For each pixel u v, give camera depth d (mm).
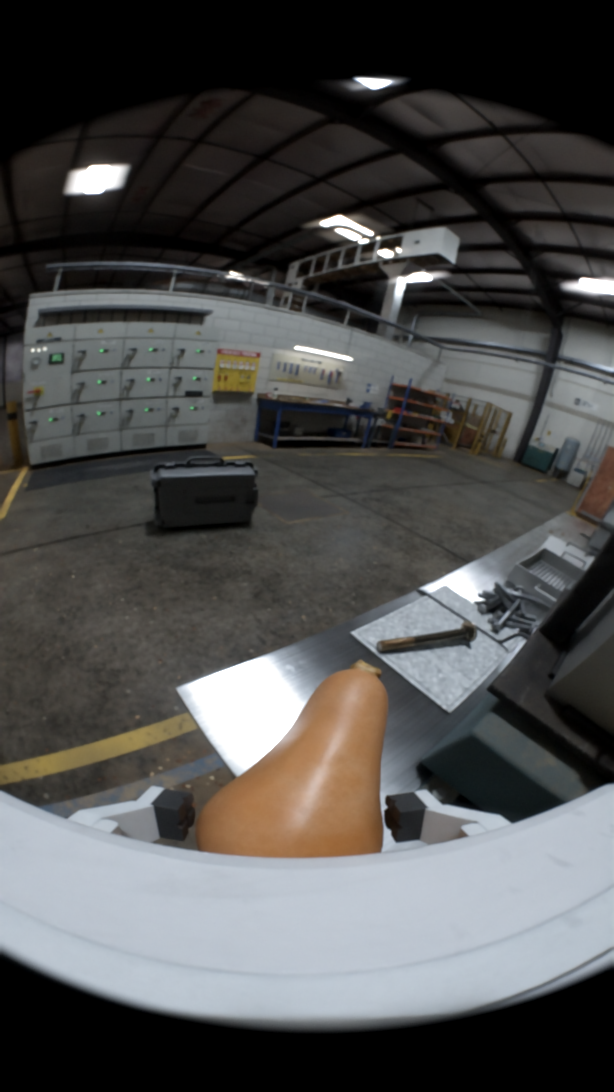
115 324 2267
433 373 6265
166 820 61
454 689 379
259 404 4521
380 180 2092
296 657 406
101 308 2082
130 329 2420
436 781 248
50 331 1850
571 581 705
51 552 1566
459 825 57
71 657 1003
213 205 3357
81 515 2021
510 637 451
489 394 10373
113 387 2814
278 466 3741
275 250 5645
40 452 2715
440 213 3071
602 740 164
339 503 2889
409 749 296
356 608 1603
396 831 66
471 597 592
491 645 465
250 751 274
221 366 3747
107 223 3095
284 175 2082
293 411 5030
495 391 10123
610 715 167
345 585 1769
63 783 550
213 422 4345
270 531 2206
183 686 333
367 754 92
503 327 8448
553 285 4455
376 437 6385
